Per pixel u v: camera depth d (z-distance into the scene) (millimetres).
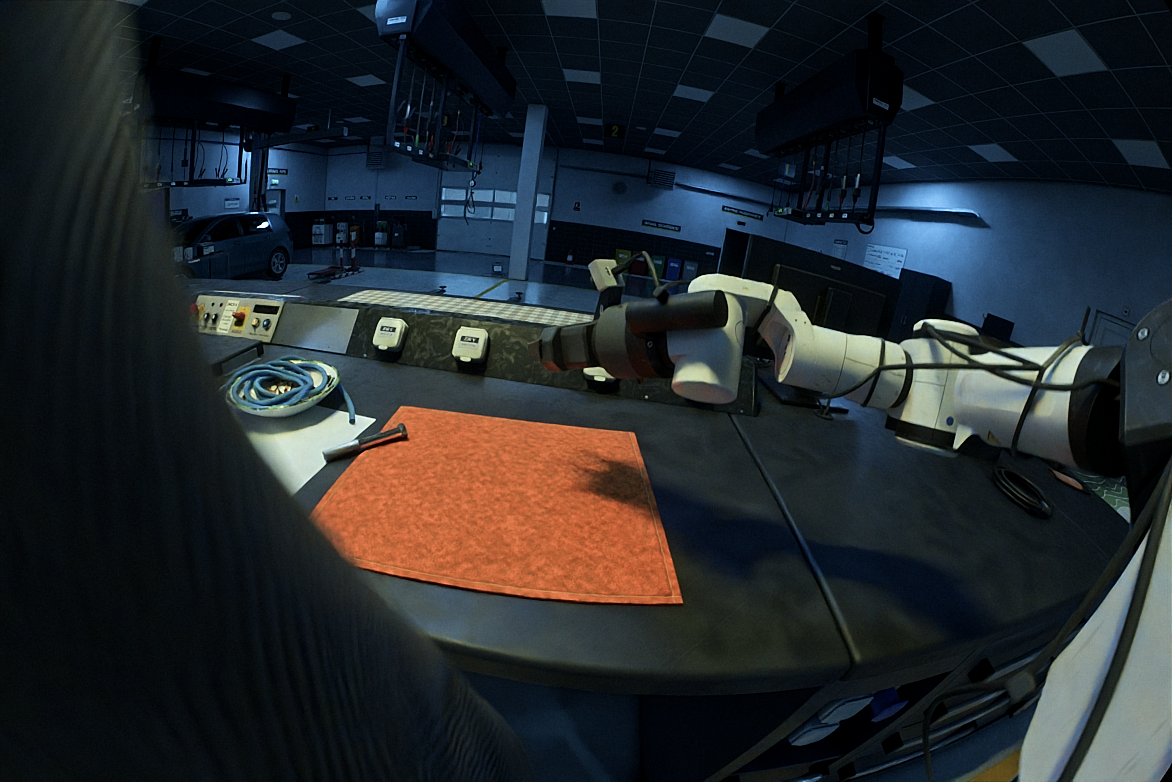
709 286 375
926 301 5150
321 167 11785
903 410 325
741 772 499
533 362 905
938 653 306
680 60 4087
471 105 4209
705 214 12092
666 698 847
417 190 12394
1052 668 54
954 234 4749
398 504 472
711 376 349
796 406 981
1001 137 2468
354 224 12939
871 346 330
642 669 314
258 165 7612
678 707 752
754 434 798
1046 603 306
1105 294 1916
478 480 546
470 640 322
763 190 11552
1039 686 571
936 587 392
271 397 603
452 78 3164
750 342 1028
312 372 726
